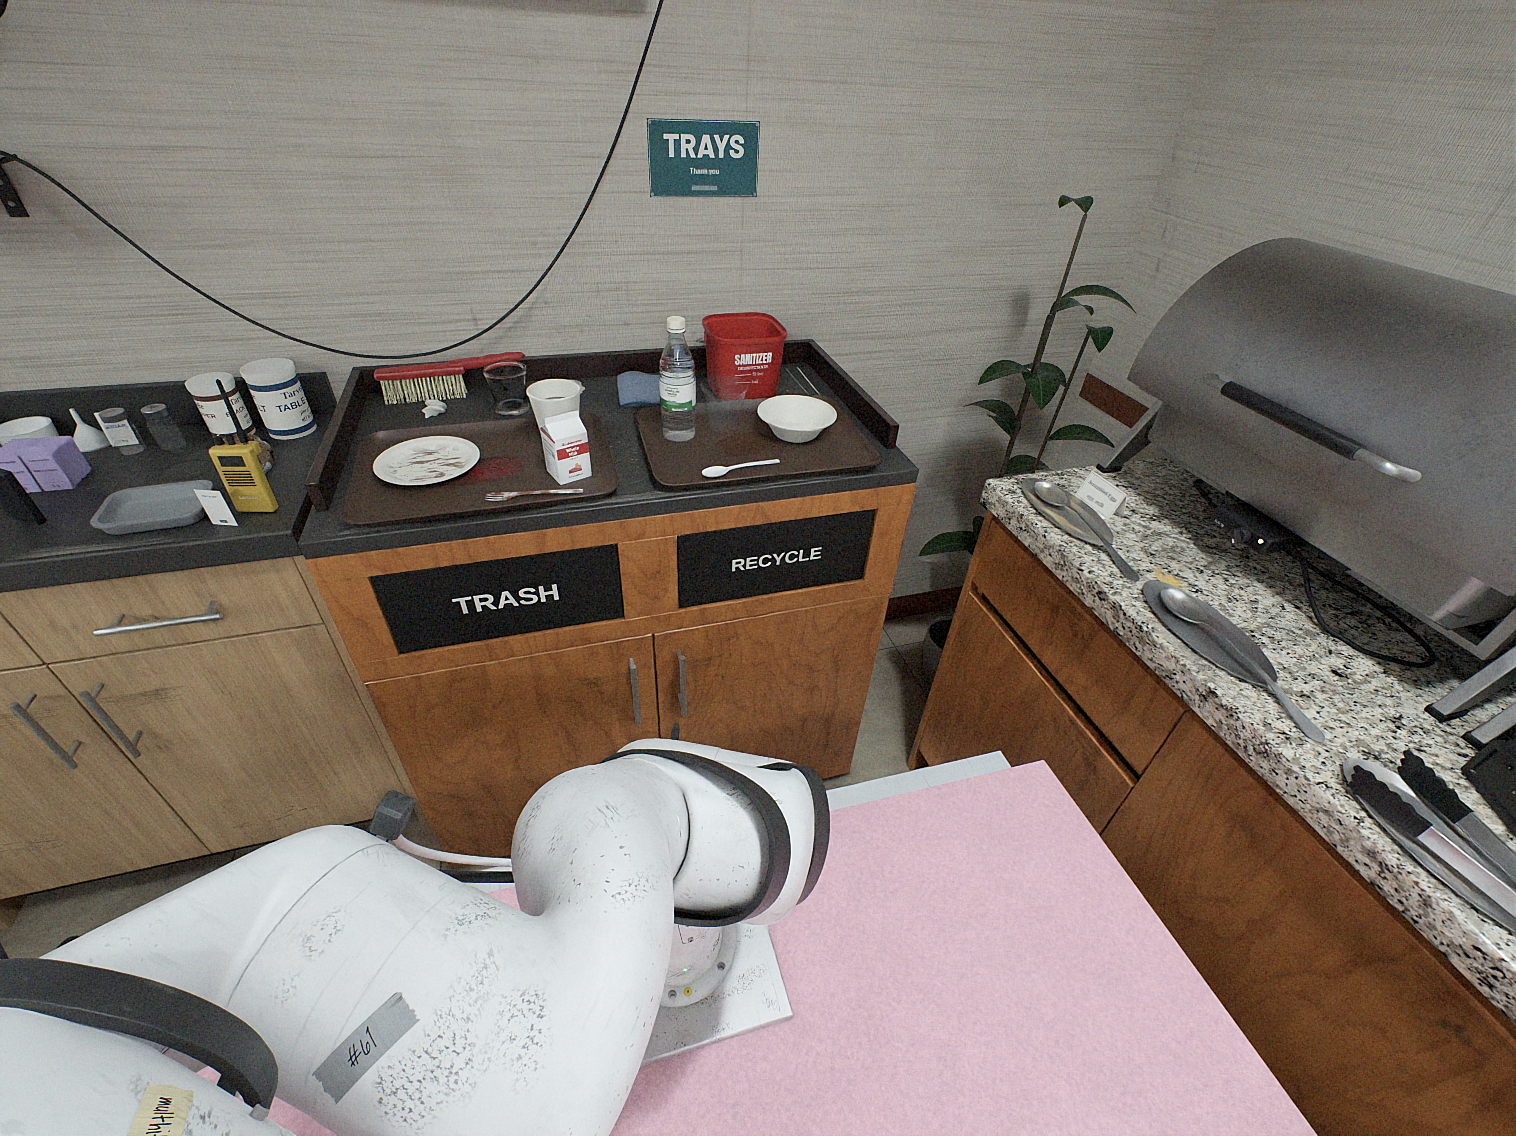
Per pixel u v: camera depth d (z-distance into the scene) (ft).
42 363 3.908
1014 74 4.482
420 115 3.723
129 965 0.644
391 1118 0.711
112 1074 0.535
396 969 0.765
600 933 0.817
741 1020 2.176
